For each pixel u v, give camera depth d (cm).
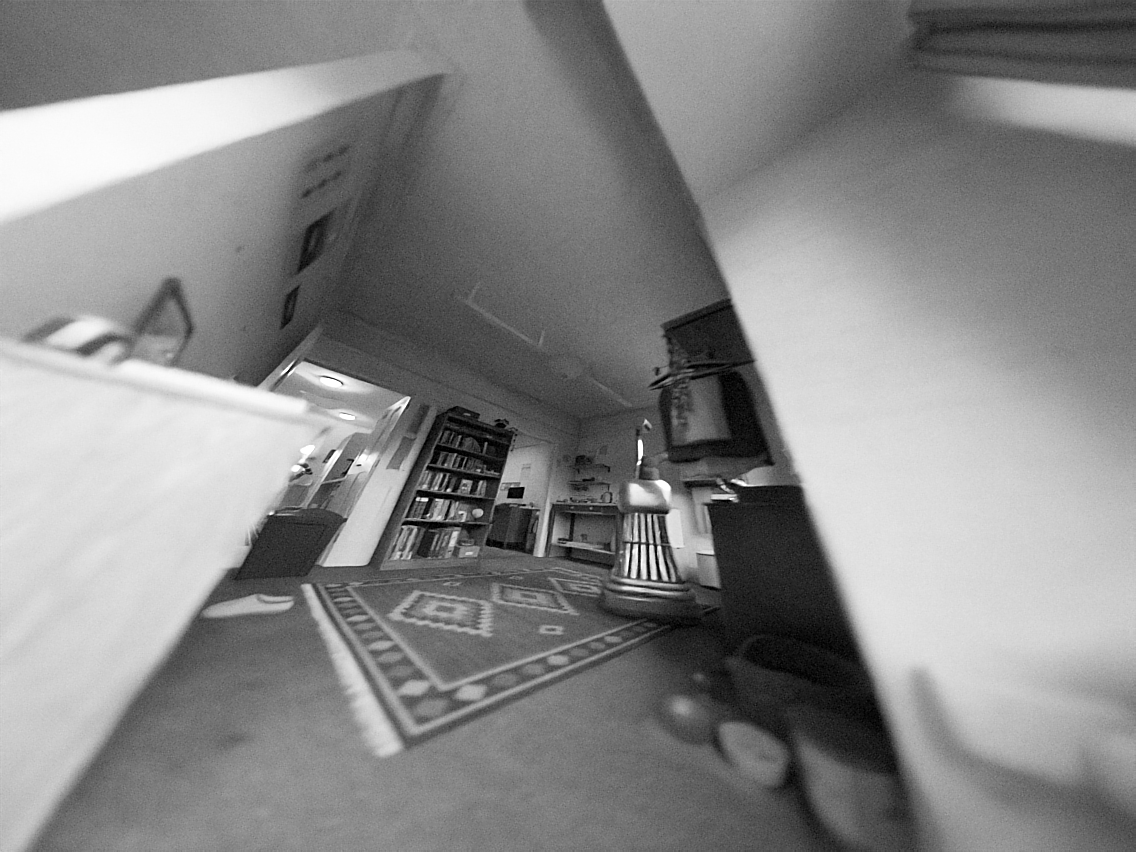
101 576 35.4
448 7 101.6
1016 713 30.3
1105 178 48.7
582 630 122.3
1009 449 41.1
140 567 37.5
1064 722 28.4
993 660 34.1
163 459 41.5
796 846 43.8
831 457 53.8
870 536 45.6
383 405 513.3
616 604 143.4
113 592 35.6
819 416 58.5
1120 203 46.1
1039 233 50.7
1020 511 38.0
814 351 65.6
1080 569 33.5
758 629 105.9
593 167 143.9
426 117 129.0
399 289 235.6
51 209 37.8
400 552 218.9
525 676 83.4
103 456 38.1
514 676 82.9
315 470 576.1
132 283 56.4
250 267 90.3
